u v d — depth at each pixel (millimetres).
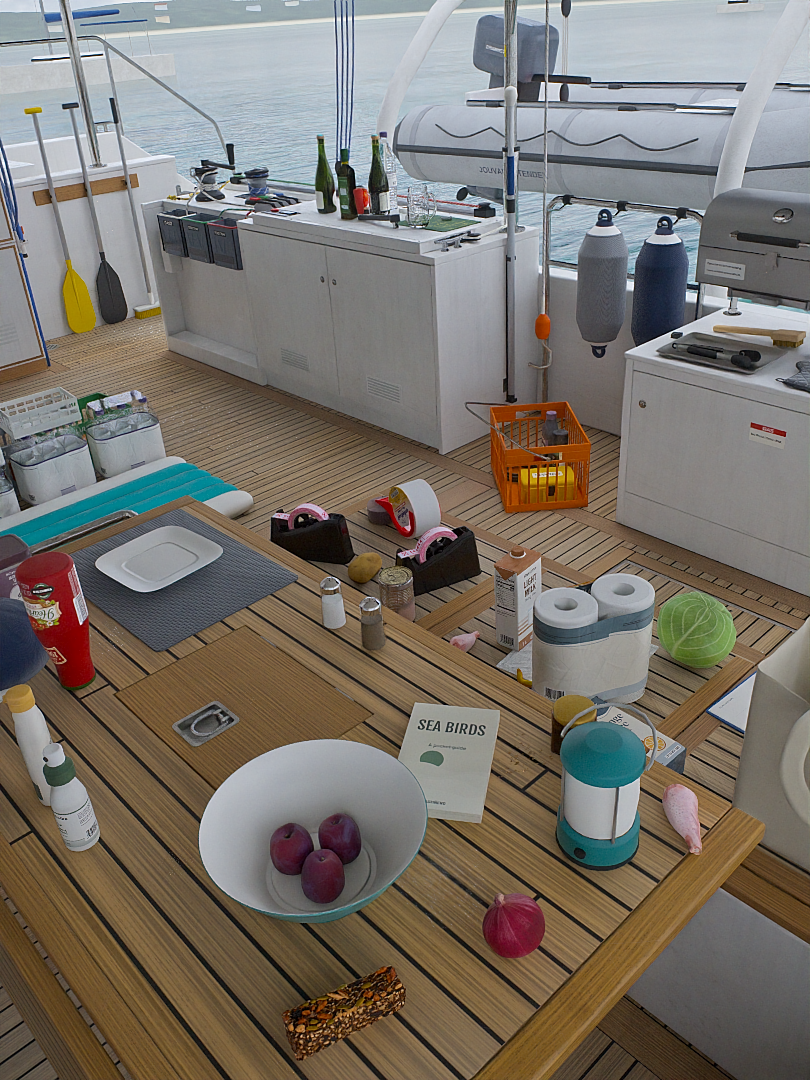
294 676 1364
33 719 1113
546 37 2702
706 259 2738
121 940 984
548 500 3317
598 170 4290
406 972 933
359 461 3736
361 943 965
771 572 2797
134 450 3657
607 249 3250
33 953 1010
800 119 3700
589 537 3107
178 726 1286
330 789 1093
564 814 1037
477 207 3758
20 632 1379
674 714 1680
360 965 943
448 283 3432
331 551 2197
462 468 3625
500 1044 862
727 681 1751
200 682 1364
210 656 1419
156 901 1027
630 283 3549
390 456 3761
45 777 1042
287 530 2224
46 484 3459
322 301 3936
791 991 1344
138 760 1227
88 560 1692
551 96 5553
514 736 1226
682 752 1518
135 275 5724
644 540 3069
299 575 1610
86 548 1732
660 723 1661
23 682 1381
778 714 1301
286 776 1088
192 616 1513
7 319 4740
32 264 5266
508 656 1858
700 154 3898
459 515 3293
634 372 2885
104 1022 902
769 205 2593
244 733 1261
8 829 1132
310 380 4236
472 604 2027
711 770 1554
